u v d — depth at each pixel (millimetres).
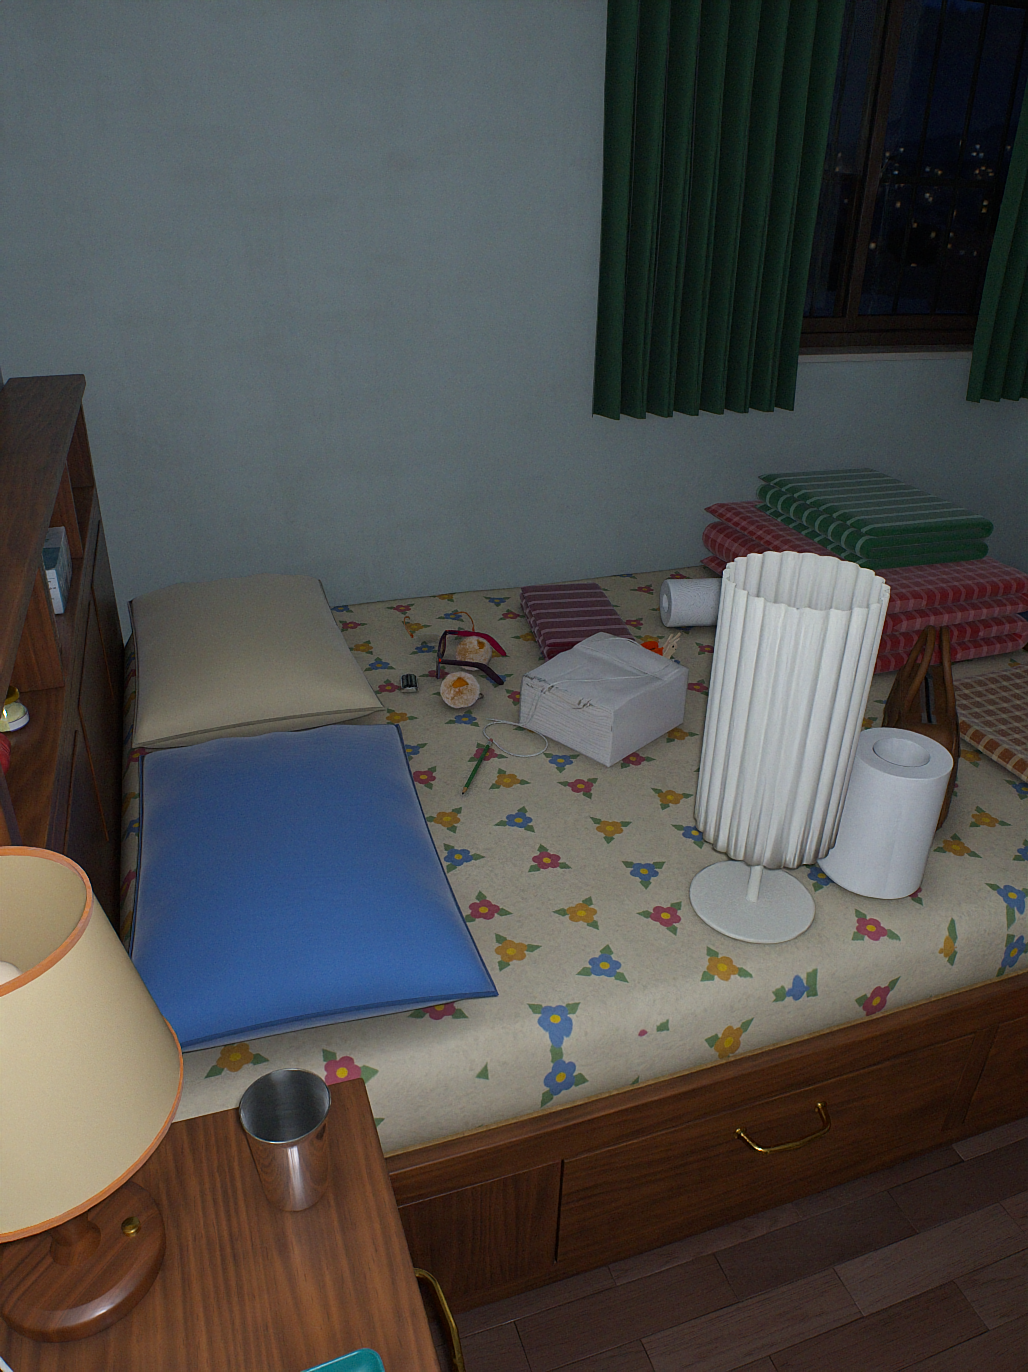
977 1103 1478
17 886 698
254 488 2142
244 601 1845
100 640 1676
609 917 1312
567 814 1524
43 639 1160
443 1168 1122
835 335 2555
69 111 1725
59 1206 604
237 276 1942
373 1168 862
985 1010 1362
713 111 2010
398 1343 727
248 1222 812
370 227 1982
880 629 1100
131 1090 639
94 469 2015
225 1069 1075
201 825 1233
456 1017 1150
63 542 1472
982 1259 1352
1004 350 2520
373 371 2114
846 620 1050
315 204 1929
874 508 2078
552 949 1255
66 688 1194
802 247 2222
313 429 2127
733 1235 1387
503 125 1976
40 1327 709
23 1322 712
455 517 2328
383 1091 1084
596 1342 1250
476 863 1411
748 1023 1238
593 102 2011
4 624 841
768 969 1233
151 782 1385
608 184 2052
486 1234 1209
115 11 1680
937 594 1918
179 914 1106
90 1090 609
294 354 2045
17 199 1759
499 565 2423
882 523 1988
